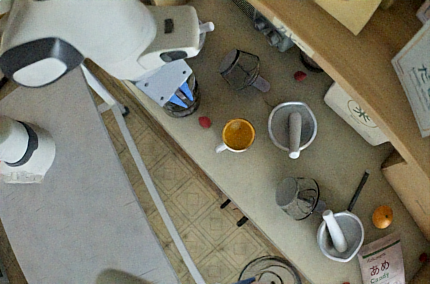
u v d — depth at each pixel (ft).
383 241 2.182
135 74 1.332
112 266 2.853
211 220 5.039
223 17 2.579
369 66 1.204
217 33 2.553
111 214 2.938
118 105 4.825
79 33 1.010
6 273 4.902
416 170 1.163
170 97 1.767
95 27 1.009
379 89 1.186
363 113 2.084
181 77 1.672
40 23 0.938
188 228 5.025
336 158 2.361
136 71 1.315
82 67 3.438
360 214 2.283
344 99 2.146
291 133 2.215
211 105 2.451
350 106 2.164
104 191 2.977
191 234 5.008
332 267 2.221
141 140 5.280
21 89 3.187
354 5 1.086
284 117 2.379
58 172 3.017
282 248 2.260
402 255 2.132
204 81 2.484
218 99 2.457
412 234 2.234
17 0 1.070
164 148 5.248
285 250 2.257
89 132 3.077
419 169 1.137
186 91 1.873
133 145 4.583
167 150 5.242
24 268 2.847
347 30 1.233
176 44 1.246
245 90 2.465
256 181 2.347
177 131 2.423
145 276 2.834
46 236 2.909
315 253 2.245
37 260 2.865
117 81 4.709
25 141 2.560
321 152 2.371
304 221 2.289
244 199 2.328
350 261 2.223
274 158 2.372
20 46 0.994
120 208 2.947
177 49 1.247
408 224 2.250
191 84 2.017
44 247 2.889
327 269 2.220
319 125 2.406
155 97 1.616
